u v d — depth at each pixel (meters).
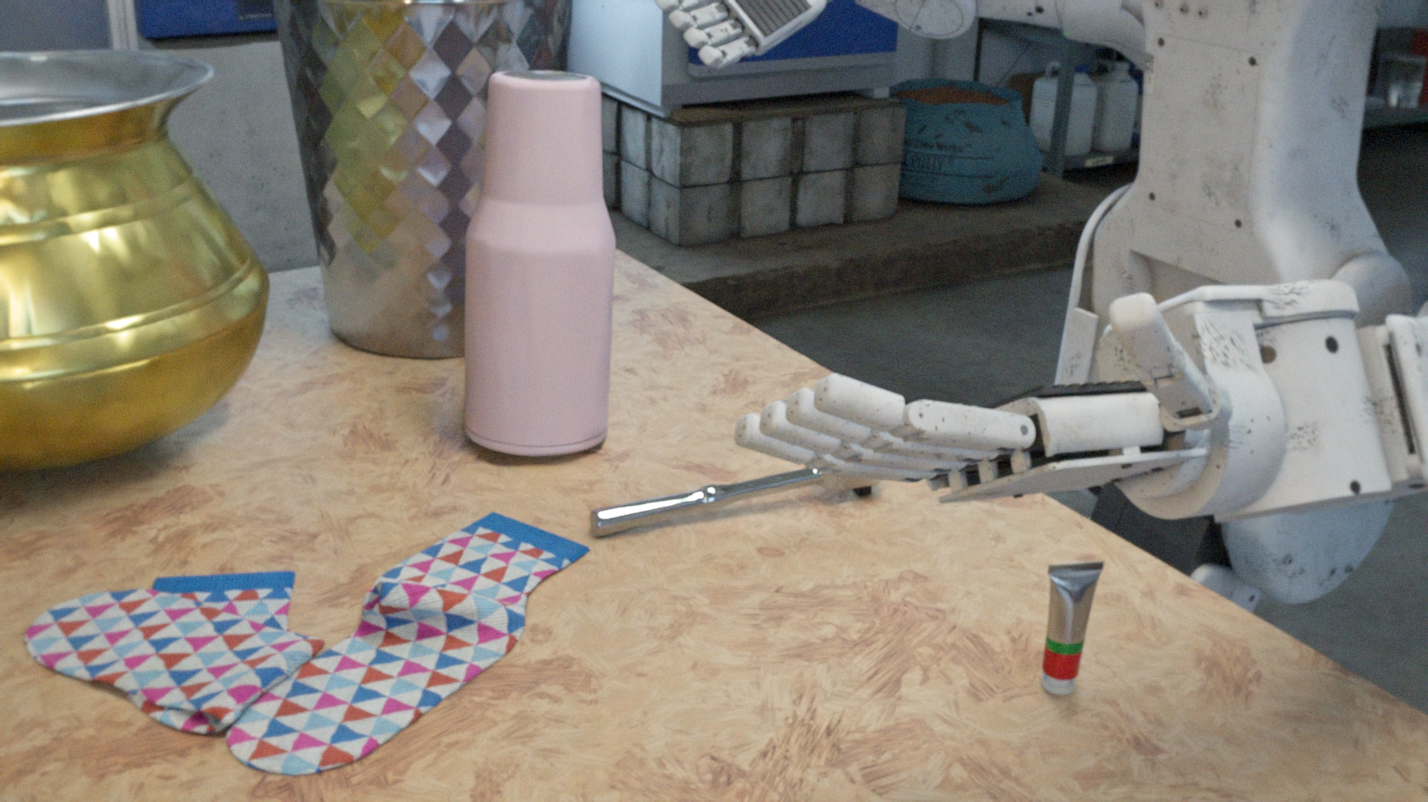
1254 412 0.568
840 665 0.748
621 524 0.863
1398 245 4.090
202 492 0.905
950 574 0.839
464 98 1.032
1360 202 0.942
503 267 0.910
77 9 3.312
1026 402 0.522
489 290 0.920
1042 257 3.783
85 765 0.650
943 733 0.696
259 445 0.971
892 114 3.670
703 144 3.413
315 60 1.029
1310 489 0.585
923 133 3.868
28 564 0.815
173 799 0.631
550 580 0.819
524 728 0.690
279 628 0.758
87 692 0.703
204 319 0.874
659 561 0.843
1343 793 0.659
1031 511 0.916
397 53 1.006
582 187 0.913
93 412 0.833
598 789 0.649
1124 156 4.602
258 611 0.772
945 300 3.502
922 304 3.469
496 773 0.657
